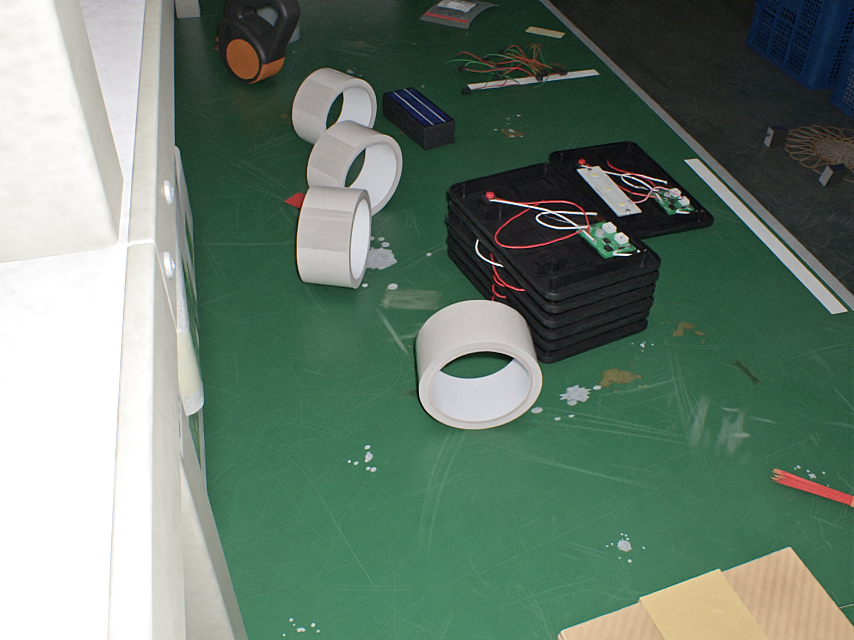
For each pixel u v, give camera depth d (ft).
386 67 3.862
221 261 2.656
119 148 0.865
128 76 1.008
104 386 0.591
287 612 1.705
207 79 3.743
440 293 2.541
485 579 1.773
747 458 2.042
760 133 8.677
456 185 2.556
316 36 4.158
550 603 1.729
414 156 3.203
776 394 2.218
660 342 2.378
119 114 0.927
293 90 3.657
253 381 2.233
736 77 9.802
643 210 2.907
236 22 3.518
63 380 0.595
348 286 2.460
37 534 0.492
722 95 9.394
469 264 2.540
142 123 0.906
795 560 1.364
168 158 0.981
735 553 1.827
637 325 2.420
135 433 0.554
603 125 3.432
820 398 2.208
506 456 2.041
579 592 1.750
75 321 0.647
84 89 0.667
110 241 0.723
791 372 2.286
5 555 0.480
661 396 2.208
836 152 8.361
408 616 1.703
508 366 2.176
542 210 2.476
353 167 3.131
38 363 0.609
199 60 3.913
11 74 0.607
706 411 2.167
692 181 3.088
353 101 3.238
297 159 3.175
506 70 3.781
